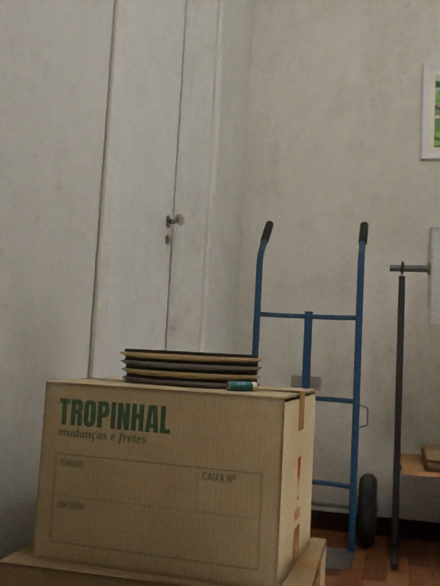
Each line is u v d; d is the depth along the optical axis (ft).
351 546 7.965
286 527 3.377
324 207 9.439
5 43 3.747
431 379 8.895
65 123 4.449
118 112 5.174
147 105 6.960
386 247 9.198
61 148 4.406
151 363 3.685
